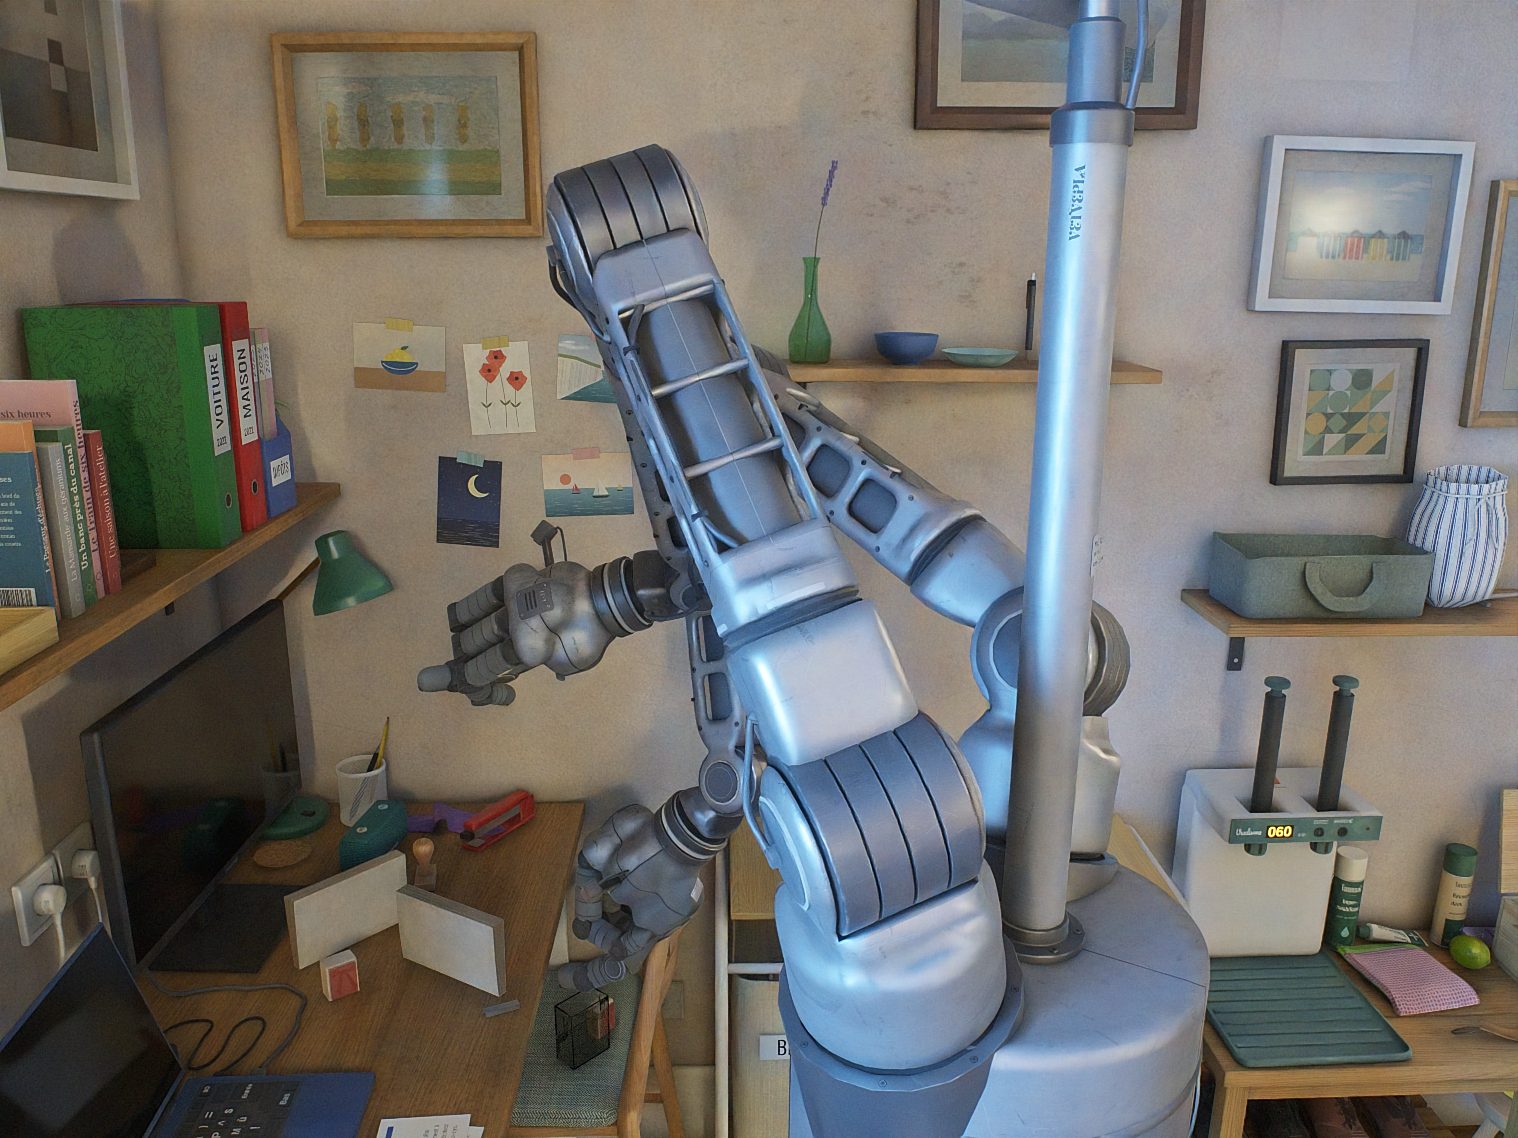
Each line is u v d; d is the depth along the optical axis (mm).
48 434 1172
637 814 1374
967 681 2067
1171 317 1911
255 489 1584
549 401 1923
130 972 1391
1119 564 2018
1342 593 1849
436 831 1976
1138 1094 863
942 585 1142
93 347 1403
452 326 1888
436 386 1911
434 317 1884
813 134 1826
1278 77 1819
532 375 1912
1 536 1130
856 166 1840
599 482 1959
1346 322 1920
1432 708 2102
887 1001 788
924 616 2034
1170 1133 906
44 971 1468
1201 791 1993
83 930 1562
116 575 1285
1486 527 1851
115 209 1646
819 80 1805
